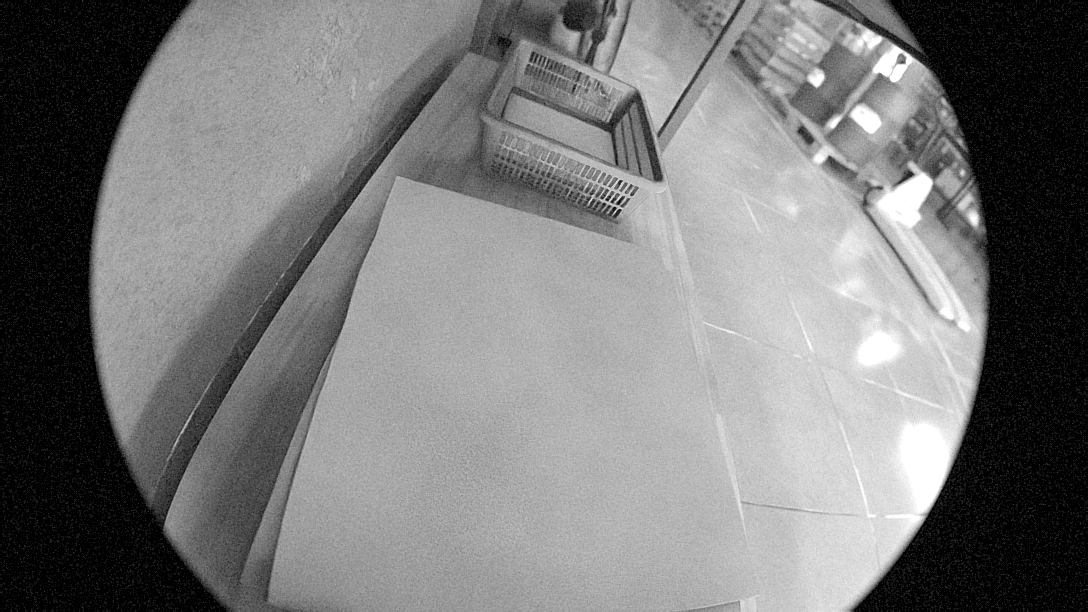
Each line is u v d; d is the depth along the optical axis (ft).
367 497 0.871
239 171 1.094
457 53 3.823
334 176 1.876
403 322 1.201
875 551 2.280
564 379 1.287
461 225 1.573
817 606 1.896
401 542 0.837
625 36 9.488
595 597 0.901
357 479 0.888
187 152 0.842
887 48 34.212
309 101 1.367
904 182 7.212
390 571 0.792
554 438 1.143
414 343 1.172
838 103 9.662
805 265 4.676
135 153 0.665
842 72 9.095
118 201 0.656
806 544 2.159
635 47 9.023
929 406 3.815
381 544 0.819
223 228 1.106
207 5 0.692
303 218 1.681
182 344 1.049
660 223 2.729
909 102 7.409
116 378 0.763
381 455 0.943
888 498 2.659
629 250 1.901
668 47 10.824
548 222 1.798
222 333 1.274
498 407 1.142
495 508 0.962
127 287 0.758
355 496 0.863
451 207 1.619
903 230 7.498
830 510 2.392
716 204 4.758
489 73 3.328
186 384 1.116
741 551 1.107
